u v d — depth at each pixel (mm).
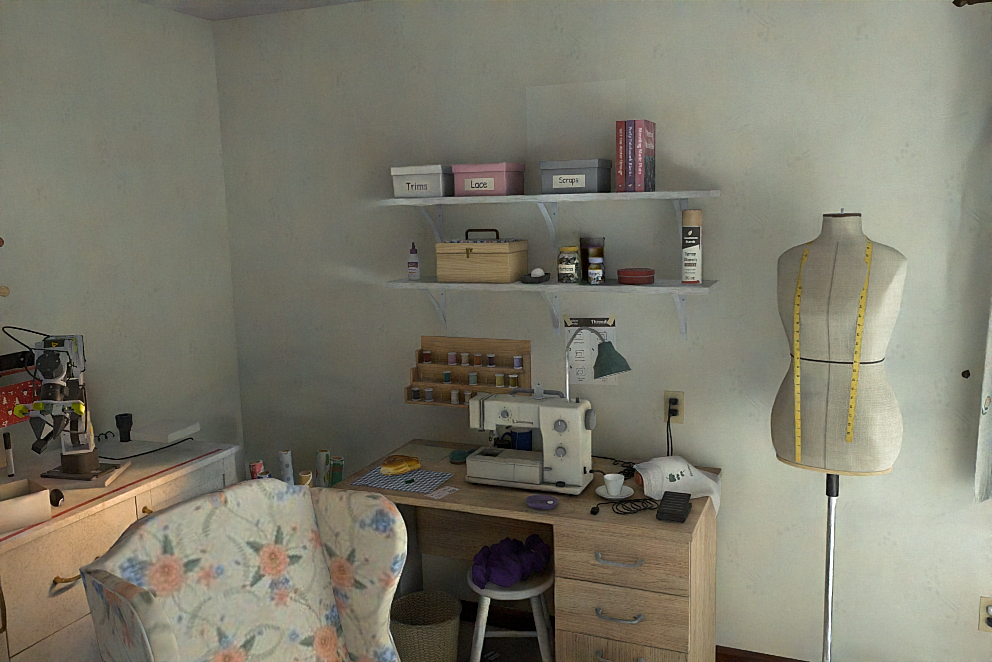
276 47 3351
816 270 2363
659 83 2800
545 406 2668
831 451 2376
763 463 2856
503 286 2878
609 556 2475
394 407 3391
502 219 3089
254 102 3430
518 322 3126
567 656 2579
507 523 3067
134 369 3134
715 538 2871
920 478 2673
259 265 3543
